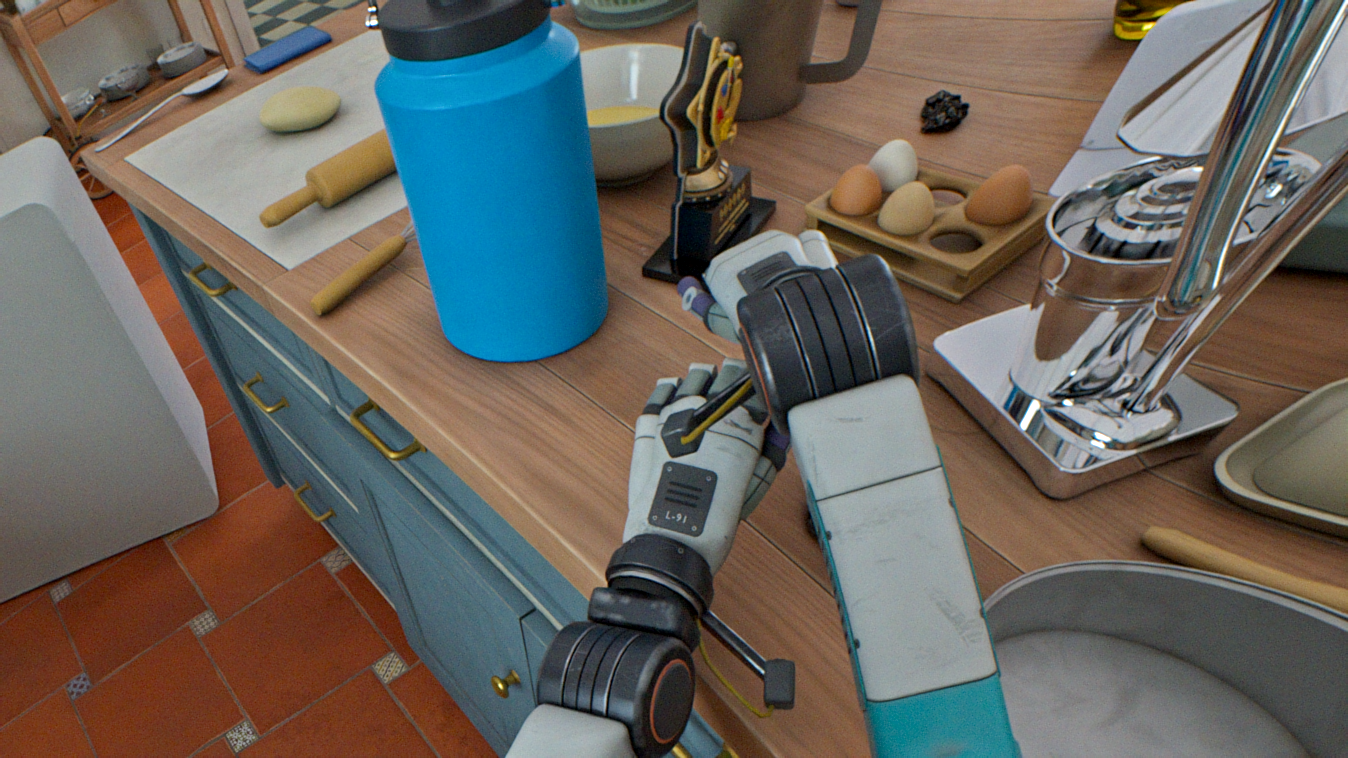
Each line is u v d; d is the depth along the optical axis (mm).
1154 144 381
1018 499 505
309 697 1774
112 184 1264
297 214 965
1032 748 431
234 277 985
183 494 2035
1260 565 419
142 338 1787
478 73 513
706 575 479
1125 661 431
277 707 1788
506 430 685
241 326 1367
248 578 1983
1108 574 410
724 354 651
